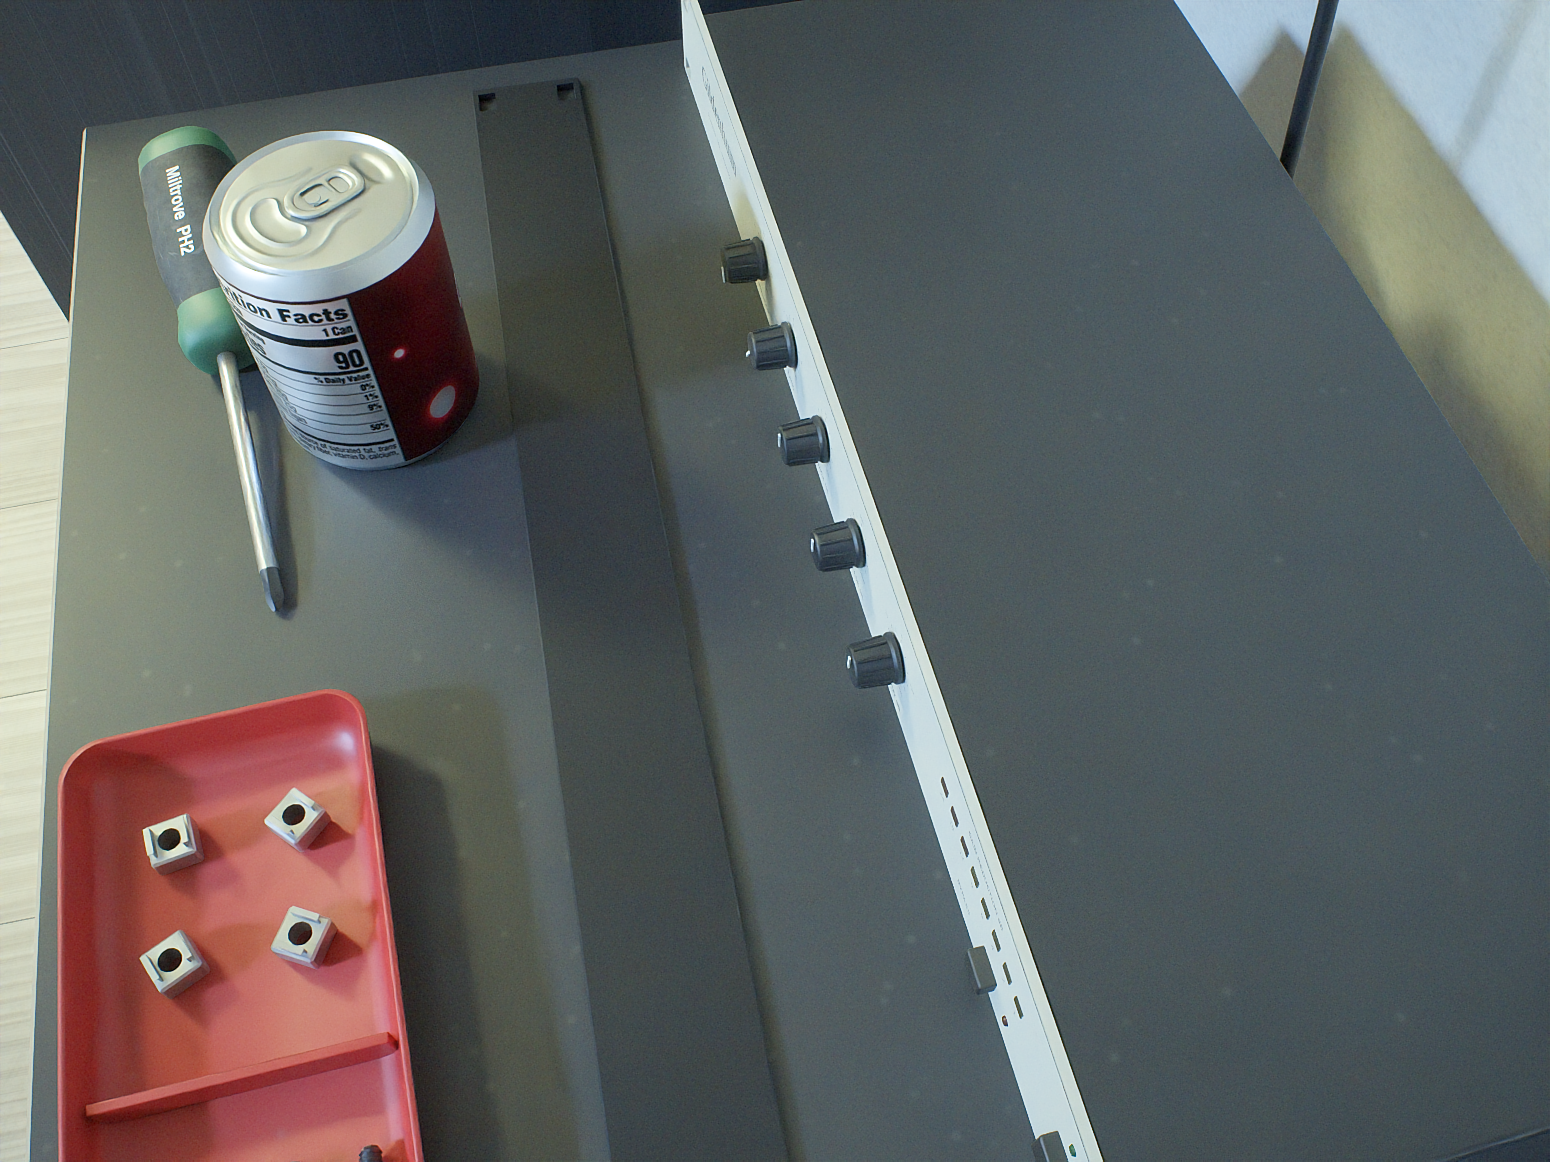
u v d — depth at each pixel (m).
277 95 0.762
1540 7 0.492
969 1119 0.341
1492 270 0.546
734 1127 0.337
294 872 0.371
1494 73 0.522
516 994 0.357
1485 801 0.341
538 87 0.544
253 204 0.386
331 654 0.411
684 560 0.429
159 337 0.477
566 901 0.371
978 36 0.501
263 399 0.463
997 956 0.340
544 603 0.417
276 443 0.453
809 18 0.506
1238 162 0.466
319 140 0.401
